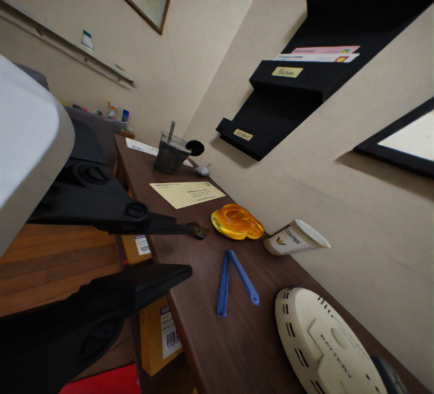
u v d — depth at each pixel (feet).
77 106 3.705
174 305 0.409
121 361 1.516
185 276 0.213
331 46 0.973
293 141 1.165
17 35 2.724
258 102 1.390
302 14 1.105
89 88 3.774
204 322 0.407
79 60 3.270
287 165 1.202
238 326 0.446
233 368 0.355
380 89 0.818
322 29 1.009
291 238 0.807
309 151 1.082
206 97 1.995
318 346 0.417
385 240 0.811
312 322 0.490
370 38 0.840
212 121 1.907
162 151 0.976
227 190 1.720
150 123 5.265
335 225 0.974
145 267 0.236
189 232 0.263
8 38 2.712
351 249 0.917
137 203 0.168
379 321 0.832
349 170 0.919
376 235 0.837
